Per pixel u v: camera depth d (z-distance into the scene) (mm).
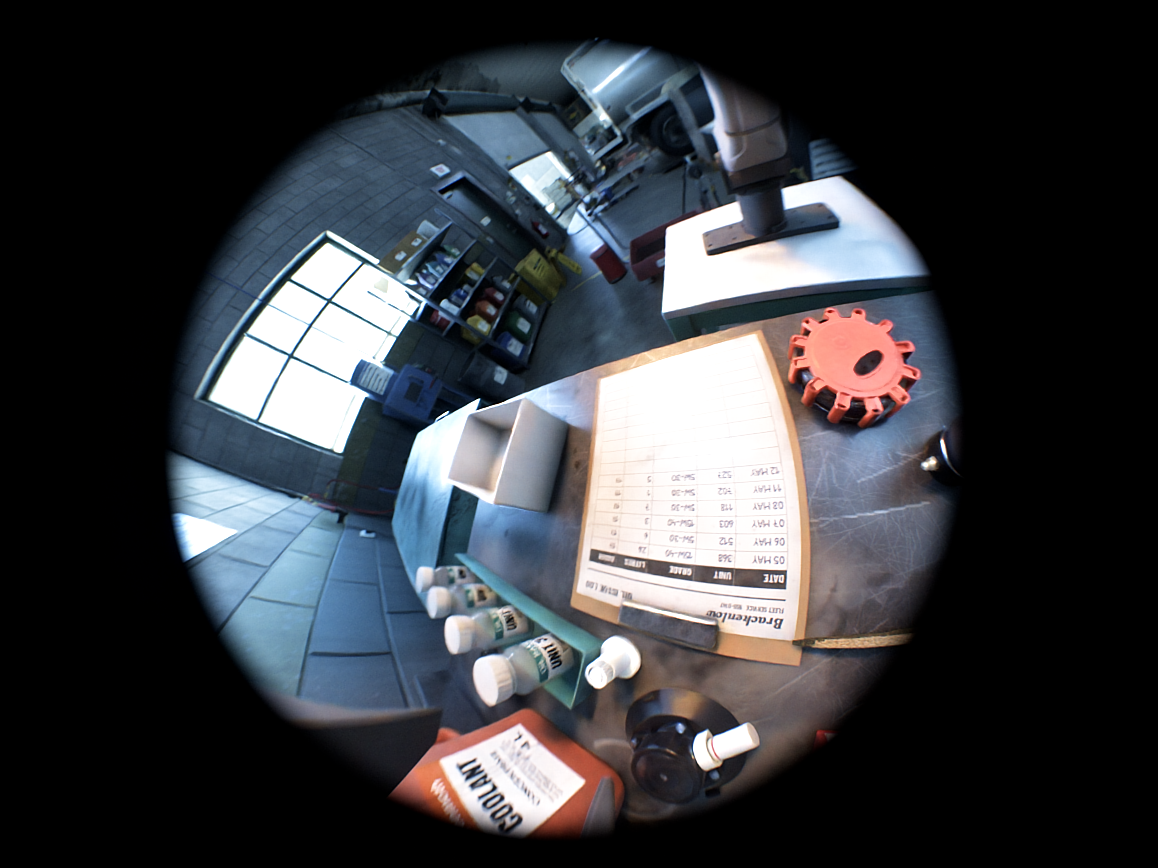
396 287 1575
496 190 2665
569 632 189
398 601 548
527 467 278
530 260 2552
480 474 429
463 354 2331
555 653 168
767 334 173
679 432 211
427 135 1558
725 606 126
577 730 141
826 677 55
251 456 817
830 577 85
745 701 81
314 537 663
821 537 100
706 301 227
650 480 215
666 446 216
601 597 199
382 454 1657
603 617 189
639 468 228
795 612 90
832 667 56
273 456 954
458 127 1857
